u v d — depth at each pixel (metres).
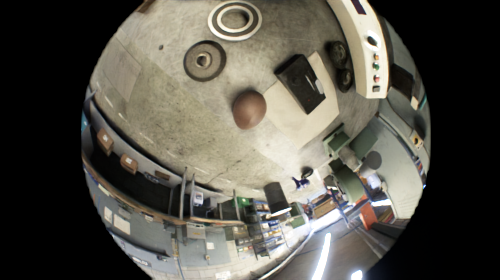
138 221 0.518
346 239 1.537
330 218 5.394
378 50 0.070
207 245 1.179
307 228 5.221
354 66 0.179
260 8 0.095
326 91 0.237
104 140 0.377
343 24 0.092
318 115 0.285
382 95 0.157
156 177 1.213
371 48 0.084
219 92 0.189
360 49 0.113
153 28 0.055
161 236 0.681
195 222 1.171
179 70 0.139
